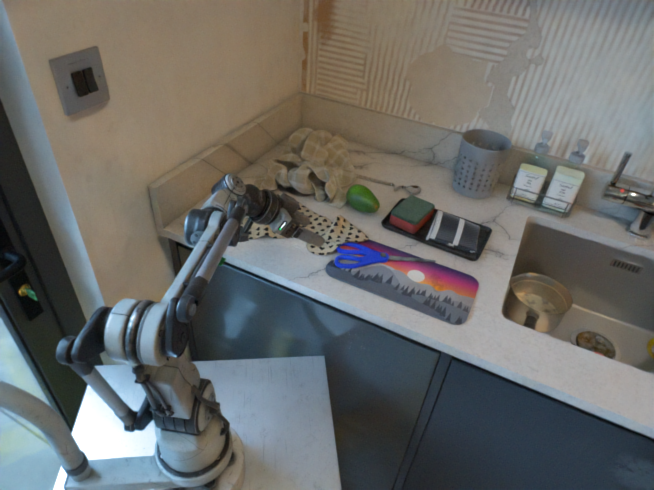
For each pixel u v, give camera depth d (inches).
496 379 31.05
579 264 43.50
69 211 31.11
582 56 38.60
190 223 23.73
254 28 42.11
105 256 34.96
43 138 27.76
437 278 35.09
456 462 38.34
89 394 33.14
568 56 39.04
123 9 29.20
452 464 38.76
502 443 34.34
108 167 32.39
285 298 36.91
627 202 39.89
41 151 28.66
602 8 36.20
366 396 39.13
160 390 20.65
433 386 34.30
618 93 38.81
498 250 38.48
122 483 25.24
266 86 47.16
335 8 46.05
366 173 47.15
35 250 33.27
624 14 35.79
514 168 45.72
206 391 23.66
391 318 31.85
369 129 50.82
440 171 48.39
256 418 32.48
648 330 43.67
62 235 33.50
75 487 24.95
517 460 34.61
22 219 31.54
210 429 24.93
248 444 30.97
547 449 32.46
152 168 36.36
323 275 34.85
